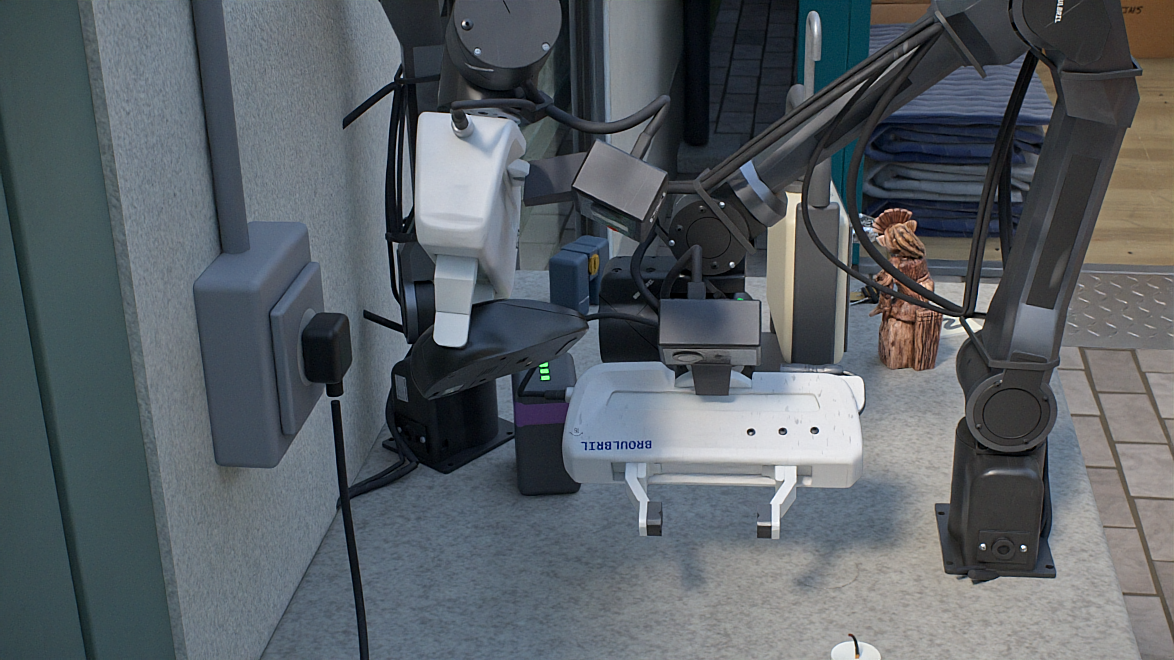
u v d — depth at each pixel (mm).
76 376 838
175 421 954
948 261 3799
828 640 1115
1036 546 1172
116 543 894
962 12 1039
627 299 1167
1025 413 1143
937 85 4043
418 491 1314
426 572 1205
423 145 853
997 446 1157
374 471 1346
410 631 1137
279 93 1121
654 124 935
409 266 1314
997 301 1164
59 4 806
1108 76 1045
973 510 1165
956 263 3787
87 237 846
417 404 1335
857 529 1245
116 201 869
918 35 1040
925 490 1296
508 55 874
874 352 1531
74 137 827
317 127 1210
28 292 790
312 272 1046
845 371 1148
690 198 1131
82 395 846
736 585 1179
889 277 1460
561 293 1601
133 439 912
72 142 825
